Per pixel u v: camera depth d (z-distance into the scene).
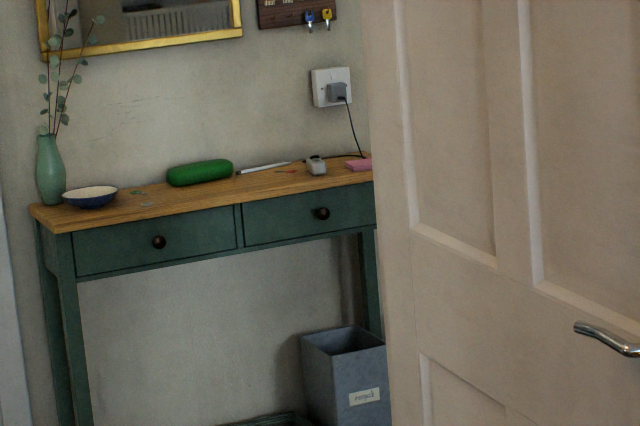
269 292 3.666
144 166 3.493
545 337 1.913
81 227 3.187
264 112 3.581
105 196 3.254
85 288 3.490
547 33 1.795
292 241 3.392
